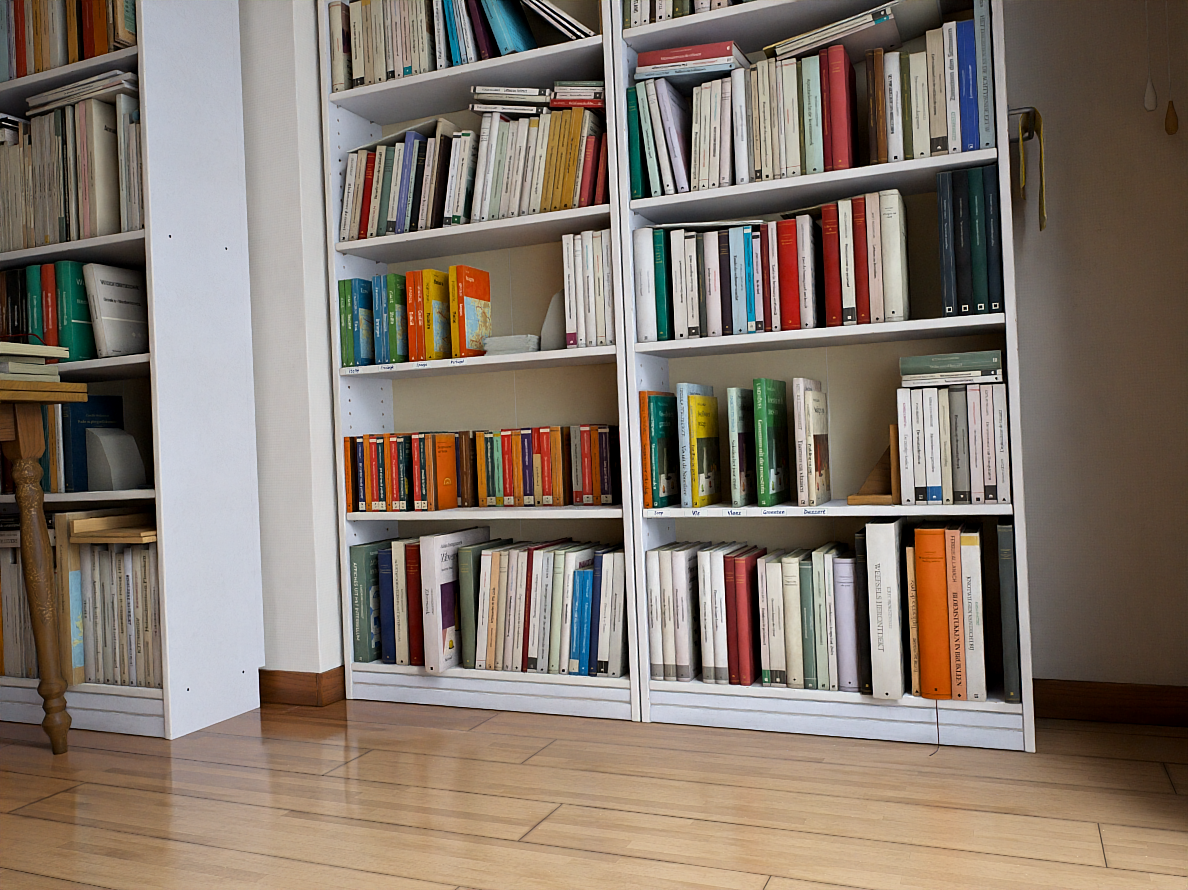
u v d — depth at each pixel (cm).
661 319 198.4
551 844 141.2
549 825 148.3
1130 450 186.2
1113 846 132.7
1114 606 187.6
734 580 193.3
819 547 206.7
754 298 191.2
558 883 128.6
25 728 215.4
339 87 229.1
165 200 206.1
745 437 198.4
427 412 244.3
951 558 176.1
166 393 204.3
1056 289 190.9
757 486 191.5
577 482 217.4
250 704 222.7
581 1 226.6
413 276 221.6
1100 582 188.5
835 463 205.1
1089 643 189.4
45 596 194.0
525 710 210.9
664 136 198.6
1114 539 187.5
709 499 202.7
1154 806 145.8
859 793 156.0
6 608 222.2
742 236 191.7
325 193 229.7
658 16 197.7
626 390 201.2
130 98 208.3
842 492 204.7
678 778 166.4
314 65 231.2
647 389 206.2
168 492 203.7
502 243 228.9
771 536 210.6
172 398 205.7
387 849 141.9
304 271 225.1
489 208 214.7
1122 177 186.2
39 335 217.3
